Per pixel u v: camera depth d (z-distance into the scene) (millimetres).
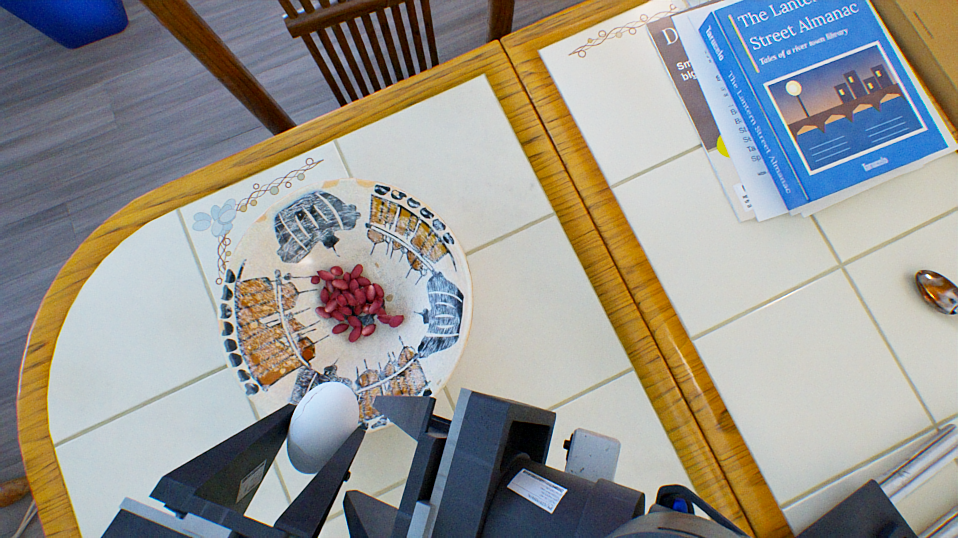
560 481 212
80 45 1481
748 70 609
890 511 545
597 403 589
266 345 539
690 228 623
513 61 661
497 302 609
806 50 613
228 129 1448
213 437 584
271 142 642
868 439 583
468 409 216
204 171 636
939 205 627
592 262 616
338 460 300
